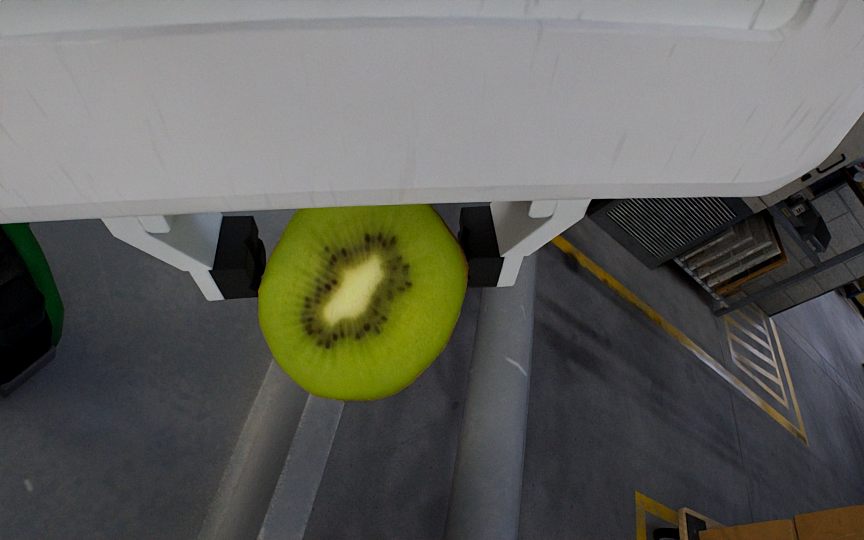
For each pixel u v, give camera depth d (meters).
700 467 1.930
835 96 0.082
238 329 0.231
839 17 0.069
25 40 0.063
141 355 0.199
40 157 0.078
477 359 0.260
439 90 0.076
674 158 0.092
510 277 0.139
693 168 0.095
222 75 0.070
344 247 0.128
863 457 3.465
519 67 0.074
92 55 0.065
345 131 0.081
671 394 2.043
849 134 1.738
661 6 0.069
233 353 0.224
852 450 3.355
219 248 0.128
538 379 1.568
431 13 0.068
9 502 0.151
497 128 0.083
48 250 0.194
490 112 0.080
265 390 0.224
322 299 0.129
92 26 0.064
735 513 1.942
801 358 3.498
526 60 0.073
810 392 3.285
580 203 0.113
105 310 0.198
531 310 0.282
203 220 0.126
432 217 0.122
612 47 0.072
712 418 2.179
